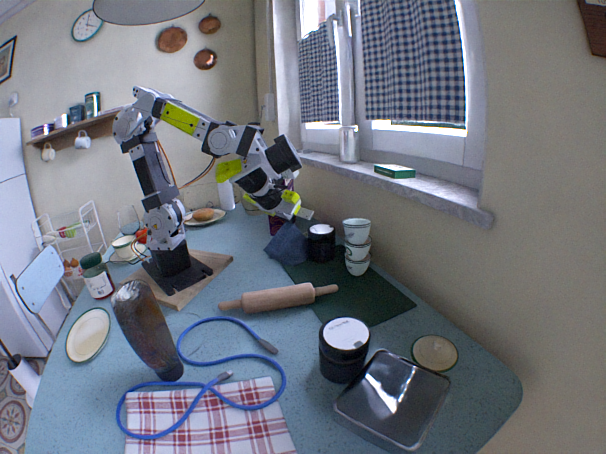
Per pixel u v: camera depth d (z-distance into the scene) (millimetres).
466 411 229
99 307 432
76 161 1188
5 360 679
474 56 345
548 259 234
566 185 195
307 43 956
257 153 443
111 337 374
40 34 654
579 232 183
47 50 760
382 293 499
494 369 278
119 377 292
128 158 1352
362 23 581
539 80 187
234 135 437
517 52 199
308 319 449
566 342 192
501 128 273
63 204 1225
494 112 276
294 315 461
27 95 811
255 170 467
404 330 400
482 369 286
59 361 279
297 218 948
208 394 281
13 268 784
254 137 432
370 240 545
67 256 1314
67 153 1138
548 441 159
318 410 275
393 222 569
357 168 683
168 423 233
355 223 563
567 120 169
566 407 156
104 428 197
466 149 443
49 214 1187
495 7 190
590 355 145
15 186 862
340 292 514
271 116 1252
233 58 1385
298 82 1187
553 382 198
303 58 1007
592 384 124
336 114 882
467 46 349
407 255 541
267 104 1222
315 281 557
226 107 1496
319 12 1067
